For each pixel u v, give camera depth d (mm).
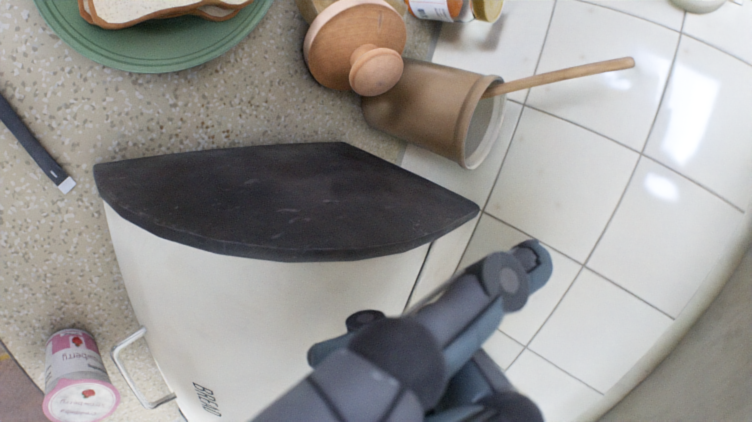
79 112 127
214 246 122
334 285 156
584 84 266
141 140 172
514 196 353
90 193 155
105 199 128
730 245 186
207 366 177
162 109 174
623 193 266
